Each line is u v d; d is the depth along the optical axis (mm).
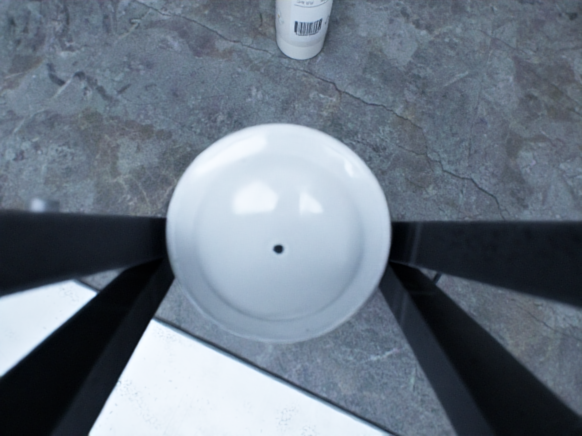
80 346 61
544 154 311
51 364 58
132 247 67
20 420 50
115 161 285
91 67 301
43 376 56
